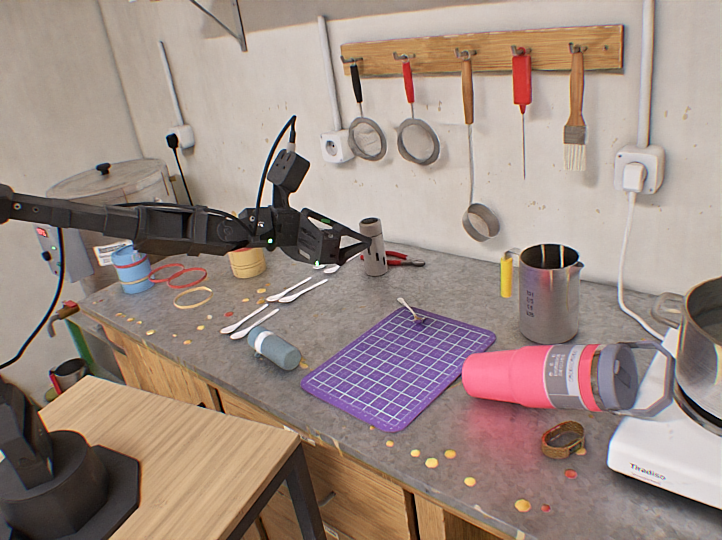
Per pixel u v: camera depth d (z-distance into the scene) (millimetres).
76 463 661
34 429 641
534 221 1127
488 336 977
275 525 1178
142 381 1347
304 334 1077
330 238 700
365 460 778
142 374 1323
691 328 632
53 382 1711
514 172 1109
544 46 942
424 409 834
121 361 1391
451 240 1289
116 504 689
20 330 1837
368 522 894
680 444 620
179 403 879
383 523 862
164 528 656
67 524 644
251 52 1450
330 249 701
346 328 1075
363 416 837
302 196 1566
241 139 1635
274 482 736
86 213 588
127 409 882
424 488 713
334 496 931
